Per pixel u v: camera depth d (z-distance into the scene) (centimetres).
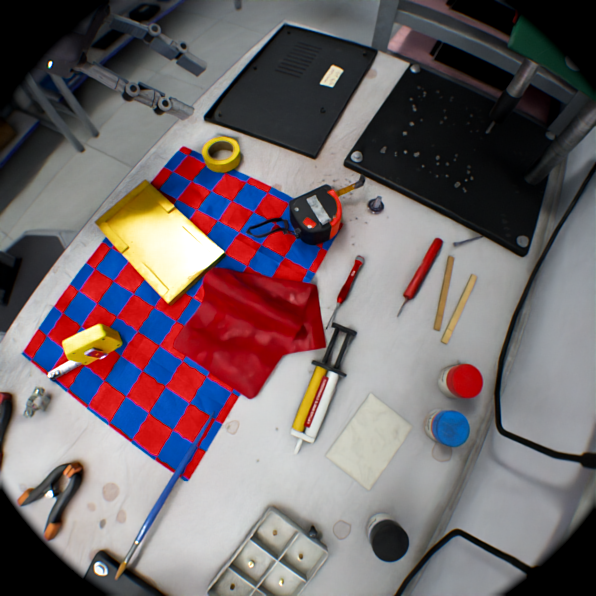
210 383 36.9
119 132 148.4
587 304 29.7
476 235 43.7
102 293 39.9
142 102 34.5
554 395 28.3
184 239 41.7
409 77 51.4
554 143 38.3
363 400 36.8
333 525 32.7
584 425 22.8
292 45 55.1
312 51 54.7
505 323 39.9
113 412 35.5
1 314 93.1
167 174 45.6
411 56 63.6
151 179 45.5
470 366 34.2
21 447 33.8
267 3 184.8
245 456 34.7
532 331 37.7
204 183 45.2
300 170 46.3
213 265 40.9
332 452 34.9
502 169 45.8
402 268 41.9
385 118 48.1
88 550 30.6
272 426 35.7
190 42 170.8
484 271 42.1
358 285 41.1
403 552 28.5
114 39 148.6
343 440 35.3
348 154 45.7
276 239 42.7
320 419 34.7
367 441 35.3
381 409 36.4
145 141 146.5
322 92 51.2
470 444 35.4
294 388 37.0
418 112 48.8
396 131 47.3
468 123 48.4
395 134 47.1
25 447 33.8
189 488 33.5
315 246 42.5
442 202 43.6
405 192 44.5
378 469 34.4
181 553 31.3
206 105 50.1
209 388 36.7
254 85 51.5
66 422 35.1
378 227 43.7
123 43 149.3
